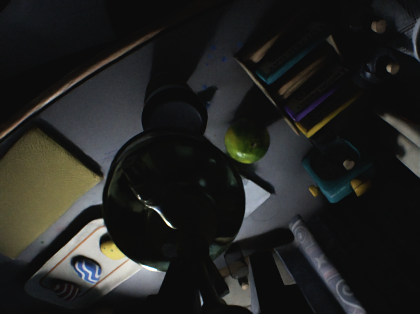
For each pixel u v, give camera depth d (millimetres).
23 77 763
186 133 159
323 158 479
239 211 160
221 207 147
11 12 301
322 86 347
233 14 300
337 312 484
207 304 75
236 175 155
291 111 362
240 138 372
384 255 487
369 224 580
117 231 139
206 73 342
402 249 478
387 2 336
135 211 133
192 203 128
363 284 449
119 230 138
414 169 418
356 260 503
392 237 500
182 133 152
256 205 540
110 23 369
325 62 351
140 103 339
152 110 250
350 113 463
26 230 389
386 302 441
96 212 430
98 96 313
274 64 308
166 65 318
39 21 328
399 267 462
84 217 427
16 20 312
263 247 653
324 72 357
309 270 547
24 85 581
